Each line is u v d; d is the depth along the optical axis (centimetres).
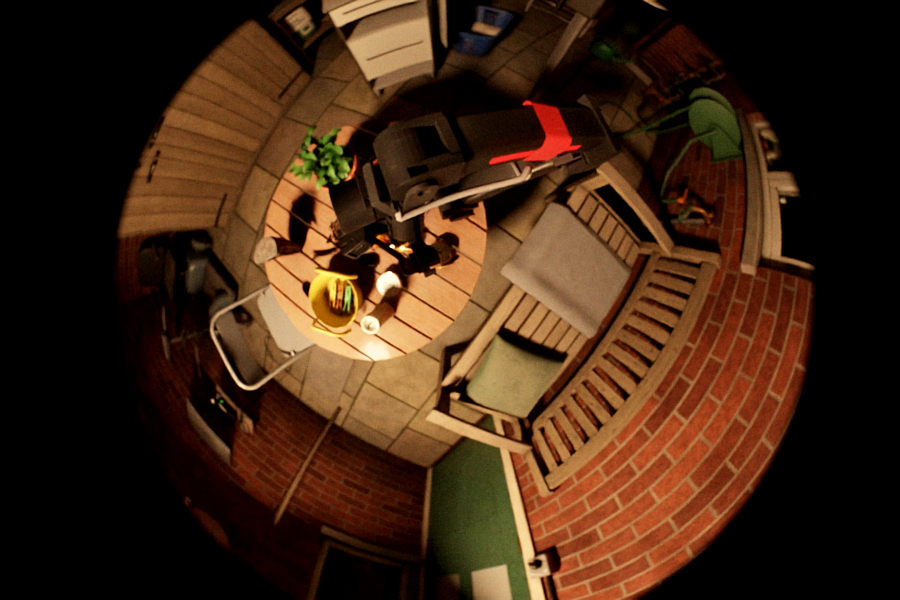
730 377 27.3
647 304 72.6
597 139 18.3
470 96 105.3
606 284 88.6
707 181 54.7
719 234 46.6
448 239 55.3
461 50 91.0
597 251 85.3
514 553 45.8
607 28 56.3
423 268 31.4
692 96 32.3
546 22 79.3
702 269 49.9
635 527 23.4
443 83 101.8
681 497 18.9
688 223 65.8
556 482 60.8
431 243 55.4
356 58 57.9
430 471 159.2
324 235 55.3
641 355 70.1
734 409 20.5
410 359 139.7
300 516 58.9
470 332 137.0
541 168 29.0
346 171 36.0
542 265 85.6
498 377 85.9
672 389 48.2
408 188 18.0
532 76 100.5
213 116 35.2
